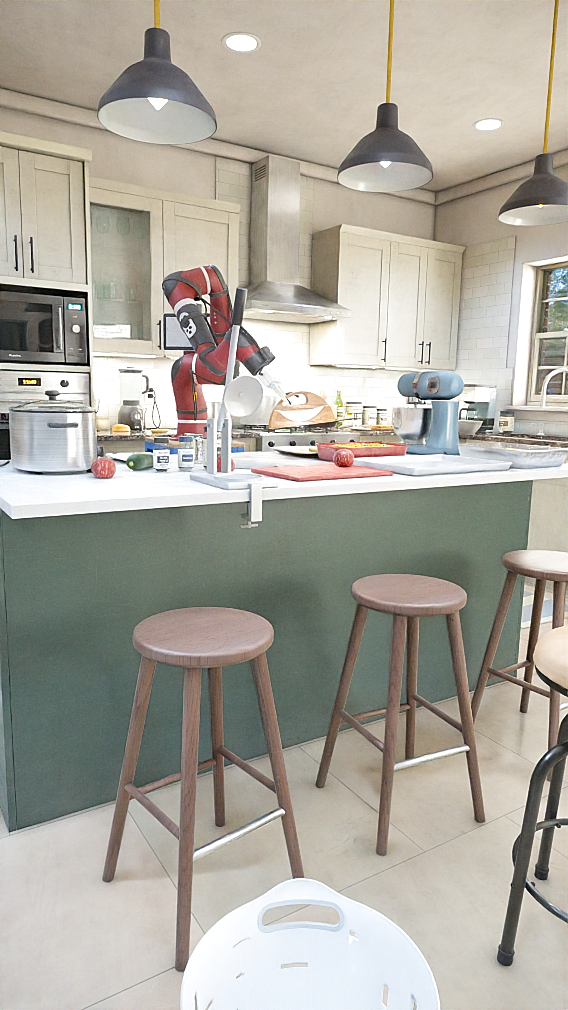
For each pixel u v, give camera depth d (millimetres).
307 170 4659
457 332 5245
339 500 2176
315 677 2236
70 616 1763
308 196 4741
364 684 2358
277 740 1505
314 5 2787
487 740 2293
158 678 1927
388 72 1776
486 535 2579
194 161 4279
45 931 1446
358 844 1748
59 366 3458
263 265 4428
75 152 3317
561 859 1708
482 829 1820
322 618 2213
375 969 1136
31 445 1860
